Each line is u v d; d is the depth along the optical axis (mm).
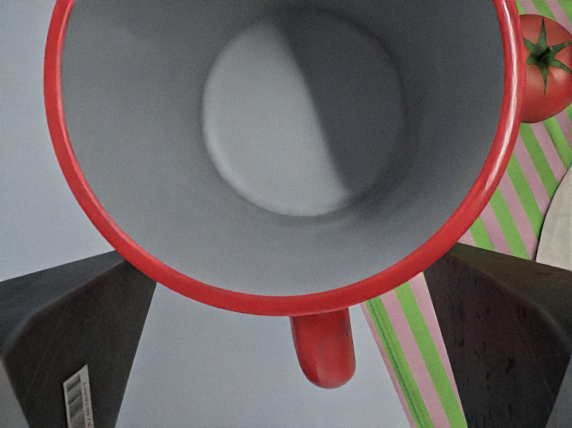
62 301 59
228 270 83
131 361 84
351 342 91
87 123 79
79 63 76
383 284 71
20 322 50
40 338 53
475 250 85
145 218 84
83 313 65
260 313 73
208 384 245
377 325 241
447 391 234
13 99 274
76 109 76
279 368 243
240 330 247
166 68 118
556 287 58
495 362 62
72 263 81
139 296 90
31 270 260
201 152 150
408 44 120
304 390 241
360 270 77
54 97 71
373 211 120
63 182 264
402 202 103
